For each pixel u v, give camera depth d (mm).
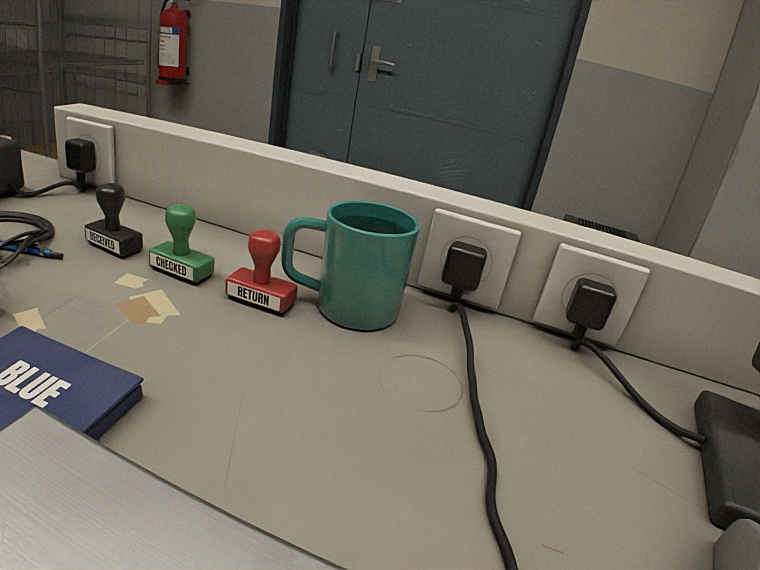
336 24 2184
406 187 461
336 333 392
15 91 2417
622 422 344
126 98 2557
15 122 2529
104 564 113
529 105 2036
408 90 2195
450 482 272
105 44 2565
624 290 405
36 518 120
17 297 356
